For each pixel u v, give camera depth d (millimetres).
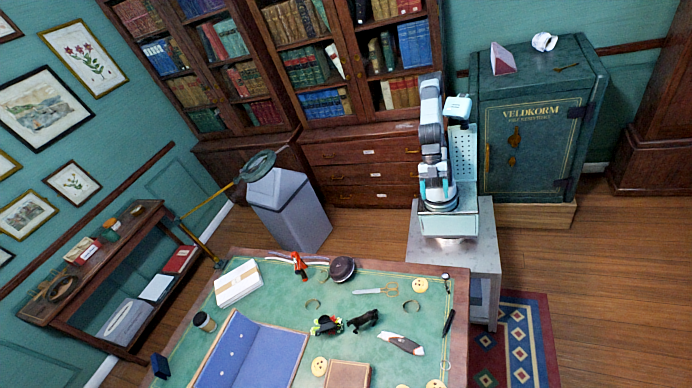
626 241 1843
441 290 1171
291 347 1174
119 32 2226
